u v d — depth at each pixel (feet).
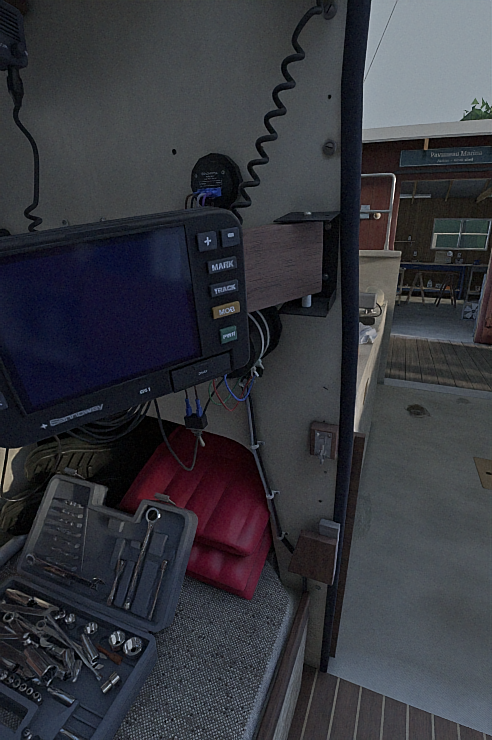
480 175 14.102
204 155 1.469
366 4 1.050
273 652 2.079
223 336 1.029
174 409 2.306
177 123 1.447
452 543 4.858
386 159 15.212
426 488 6.021
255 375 1.770
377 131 19.140
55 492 2.567
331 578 2.349
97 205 1.784
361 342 3.849
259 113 1.318
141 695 1.816
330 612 2.751
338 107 1.218
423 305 26.636
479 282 31.258
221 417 2.178
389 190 15.511
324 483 2.117
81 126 1.609
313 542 2.234
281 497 2.326
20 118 1.707
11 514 2.554
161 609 2.051
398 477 6.319
